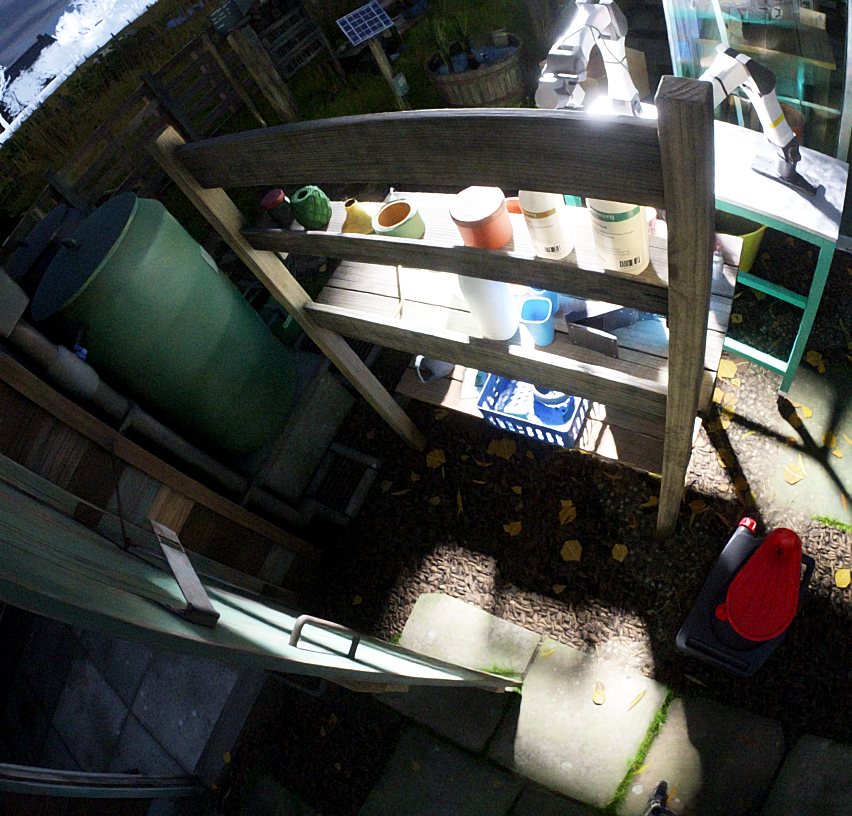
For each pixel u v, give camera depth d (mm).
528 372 1121
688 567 1562
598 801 1305
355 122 669
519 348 1086
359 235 955
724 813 1132
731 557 1373
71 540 652
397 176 742
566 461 1886
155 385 1519
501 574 1782
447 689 1652
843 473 1467
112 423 1272
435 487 2021
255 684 1872
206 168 934
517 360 1097
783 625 1049
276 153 805
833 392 1598
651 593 1571
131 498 1272
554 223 765
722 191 1146
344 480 2169
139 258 1290
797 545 1122
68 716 2101
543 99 981
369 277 1478
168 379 1528
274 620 955
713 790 1187
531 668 1595
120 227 1265
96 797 1216
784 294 1623
